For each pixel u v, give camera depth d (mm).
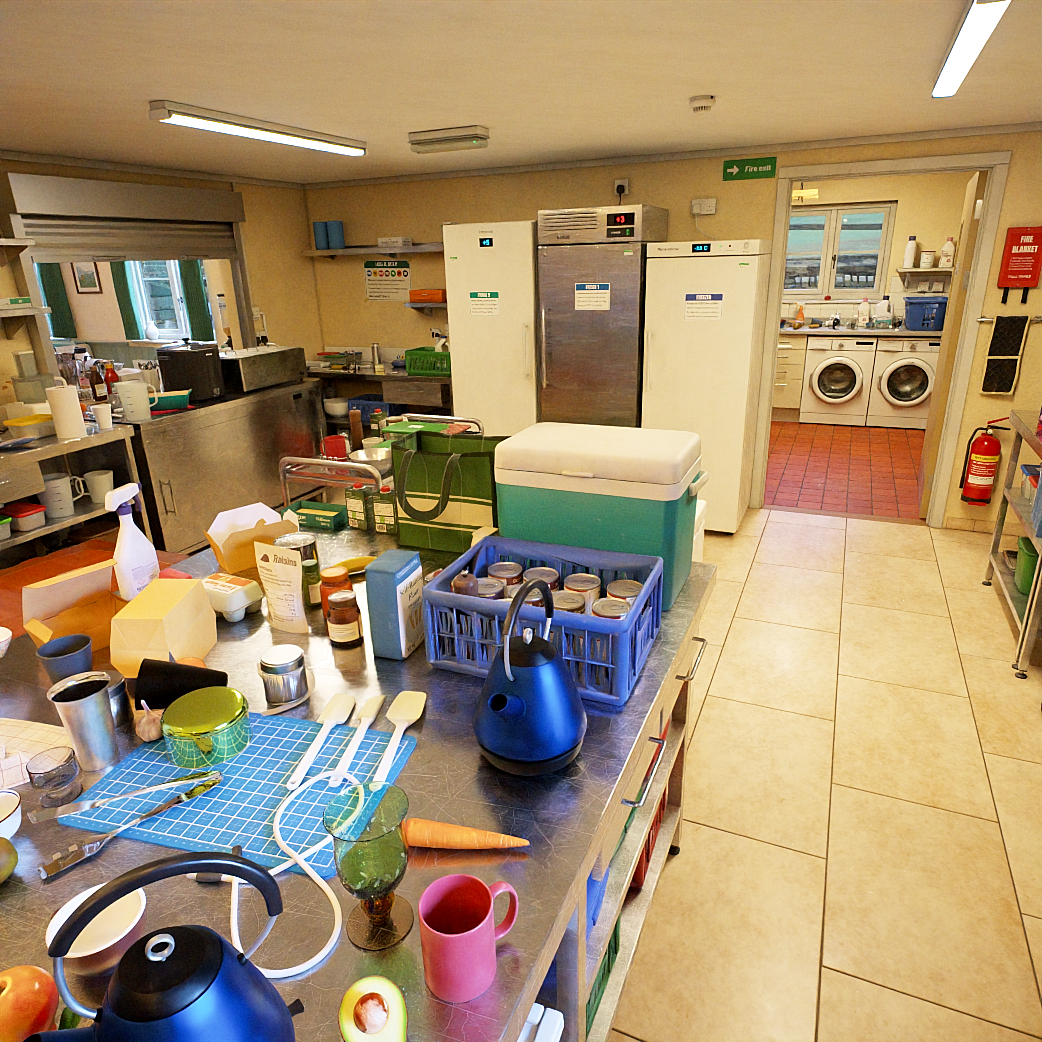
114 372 4432
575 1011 1202
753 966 1767
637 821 1607
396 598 1385
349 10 1727
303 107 2788
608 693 1268
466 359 4670
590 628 1232
